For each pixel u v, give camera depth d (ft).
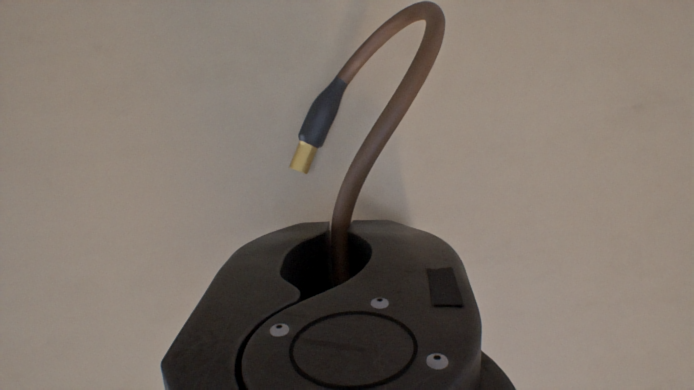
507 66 0.807
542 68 0.811
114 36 0.769
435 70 0.801
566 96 0.815
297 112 0.791
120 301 0.786
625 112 0.822
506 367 0.828
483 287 0.820
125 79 0.773
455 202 0.811
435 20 0.566
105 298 0.785
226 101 0.783
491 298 0.821
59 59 0.766
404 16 0.674
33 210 0.773
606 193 0.826
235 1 0.778
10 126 0.766
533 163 0.816
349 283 0.375
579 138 0.819
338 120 0.795
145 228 0.784
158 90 0.777
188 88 0.779
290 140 0.792
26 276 0.776
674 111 0.827
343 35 0.790
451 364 0.275
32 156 0.769
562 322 0.830
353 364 0.279
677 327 0.843
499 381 0.321
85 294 0.783
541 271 0.824
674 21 0.821
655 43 0.820
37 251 0.776
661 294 0.838
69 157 0.773
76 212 0.777
